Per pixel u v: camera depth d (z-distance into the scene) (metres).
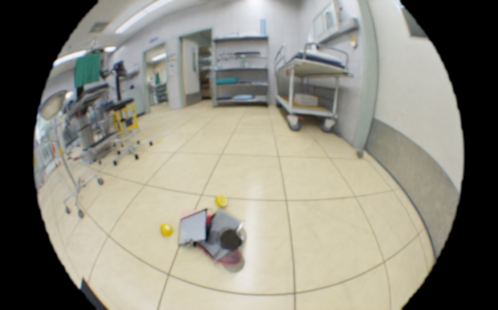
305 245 0.399
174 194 0.630
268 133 1.367
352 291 0.179
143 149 1.111
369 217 0.435
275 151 1.030
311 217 0.508
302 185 0.691
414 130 0.398
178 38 2.216
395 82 0.492
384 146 0.770
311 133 1.395
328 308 0.159
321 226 0.460
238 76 2.746
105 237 0.294
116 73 0.933
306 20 1.624
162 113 2.910
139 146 1.183
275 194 0.645
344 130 1.269
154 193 0.620
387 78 0.574
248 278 0.307
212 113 2.301
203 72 3.979
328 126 1.380
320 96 1.785
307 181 0.717
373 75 0.700
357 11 0.383
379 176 0.685
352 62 0.878
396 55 0.343
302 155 0.973
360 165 0.827
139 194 0.597
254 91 2.900
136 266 0.257
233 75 2.740
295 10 1.687
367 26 0.433
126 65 2.436
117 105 0.691
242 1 1.668
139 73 2.649
